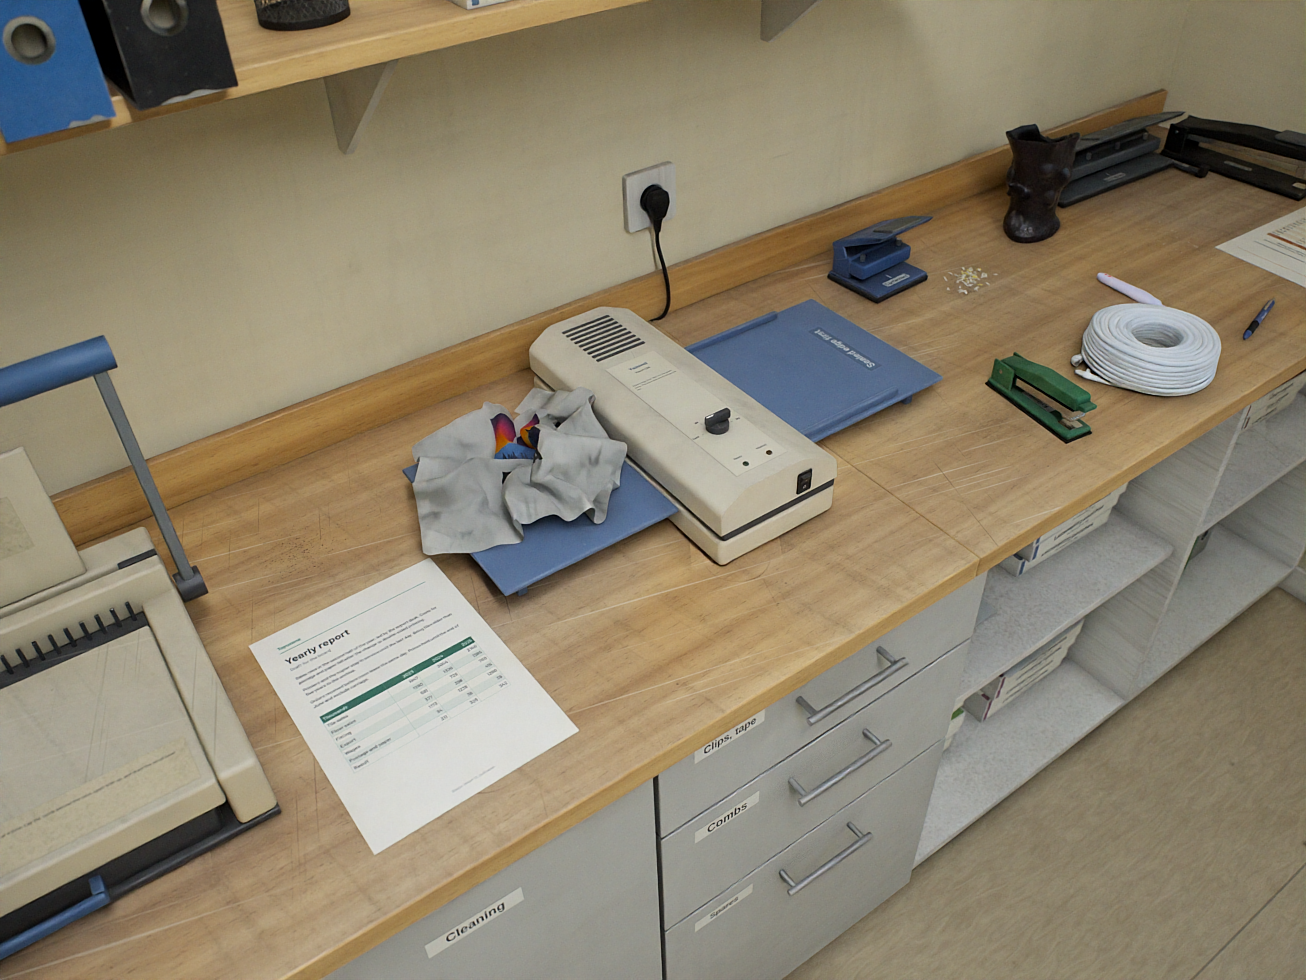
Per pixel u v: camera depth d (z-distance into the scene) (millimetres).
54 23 683
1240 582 2145
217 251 1140
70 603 956
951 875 1783
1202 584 2145
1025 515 1183
